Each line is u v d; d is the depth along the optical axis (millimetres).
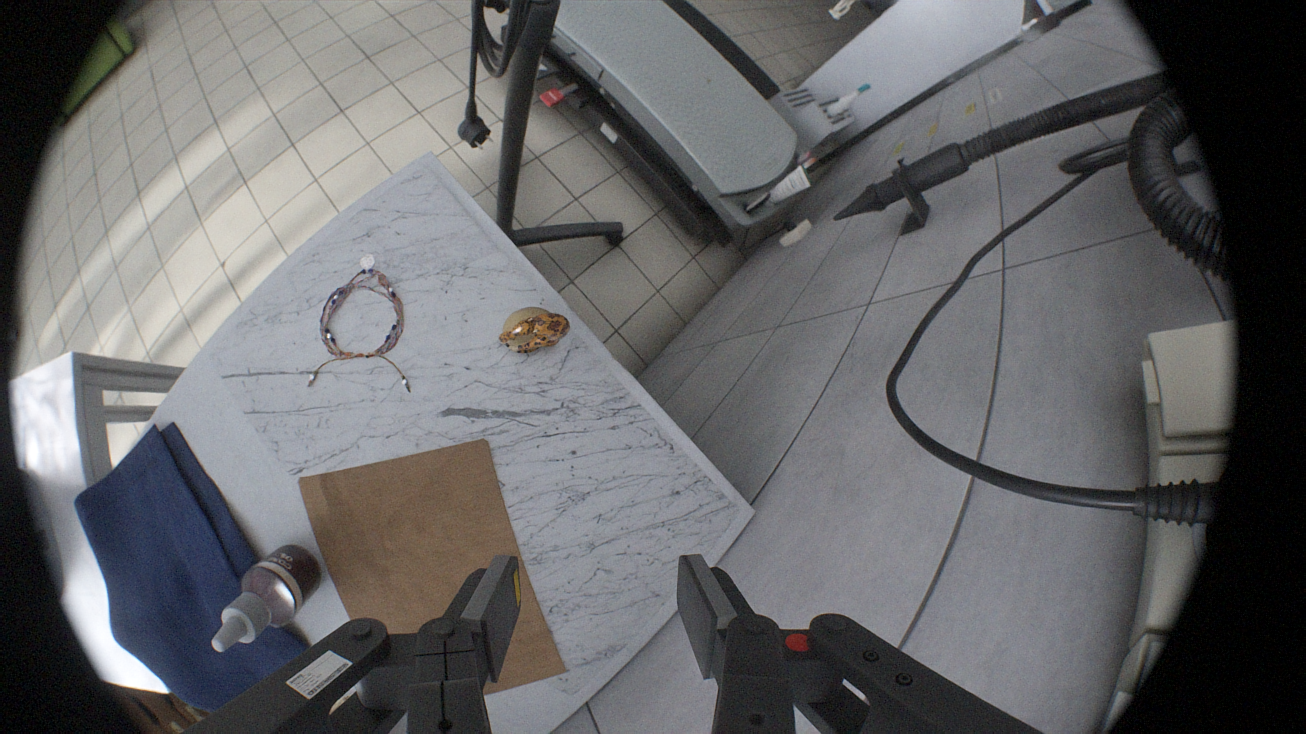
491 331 251
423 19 954
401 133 911
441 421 231
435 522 219
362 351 215
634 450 279
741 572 271
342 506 196
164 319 570
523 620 229
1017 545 116
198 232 631
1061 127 207
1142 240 107
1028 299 212
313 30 780
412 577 206
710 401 602
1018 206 287
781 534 275
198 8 508
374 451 211
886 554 187
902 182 452
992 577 117
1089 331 139
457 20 1005
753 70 1546
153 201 540
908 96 1250
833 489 271
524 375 256
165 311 573
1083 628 55
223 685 110
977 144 325
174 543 126
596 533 260
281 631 150
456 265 246
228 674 117
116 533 93
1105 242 147
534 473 250
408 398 224
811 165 927
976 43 802
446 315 240
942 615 125
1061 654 56
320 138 807
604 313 1090
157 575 106
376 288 223
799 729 128
